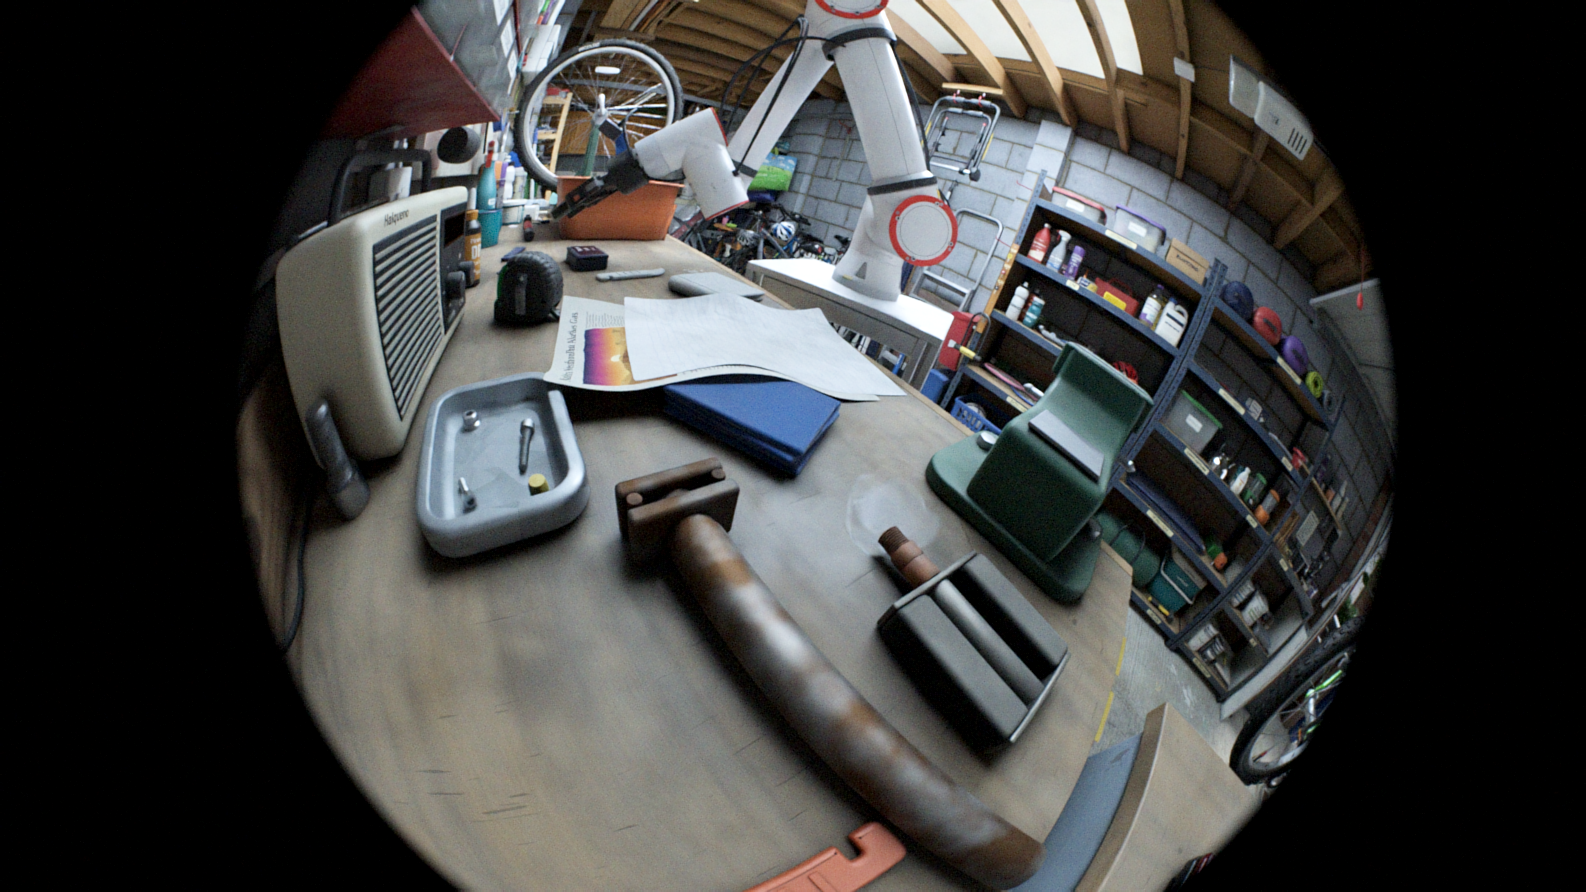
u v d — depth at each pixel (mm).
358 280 56
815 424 249
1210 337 1171
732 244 3552
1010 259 1690
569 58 547
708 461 170
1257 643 617
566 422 174
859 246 655
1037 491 205
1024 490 212
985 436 314
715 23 1377
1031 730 117
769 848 64
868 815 81
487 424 168
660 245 729
